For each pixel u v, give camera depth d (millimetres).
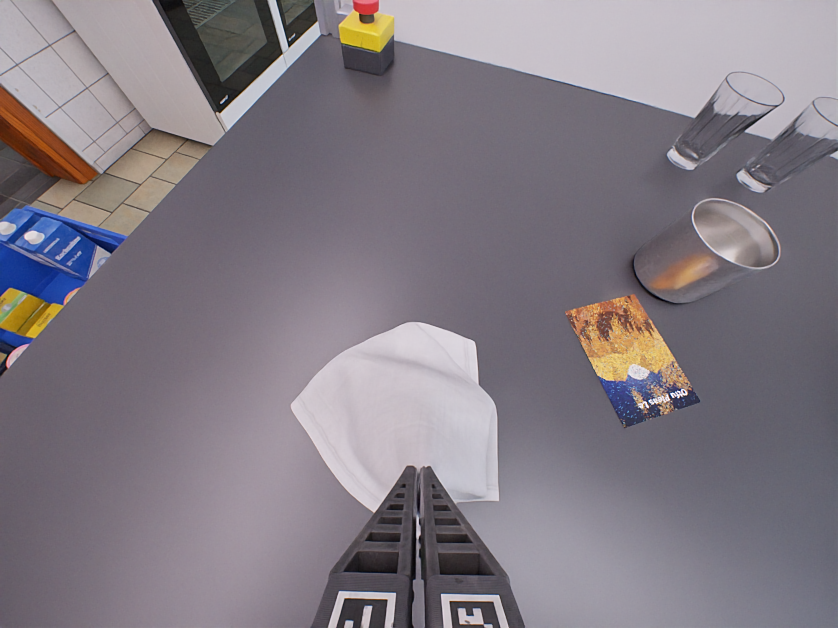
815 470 255
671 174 407
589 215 365
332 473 234
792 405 279
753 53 386
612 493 239
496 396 267
